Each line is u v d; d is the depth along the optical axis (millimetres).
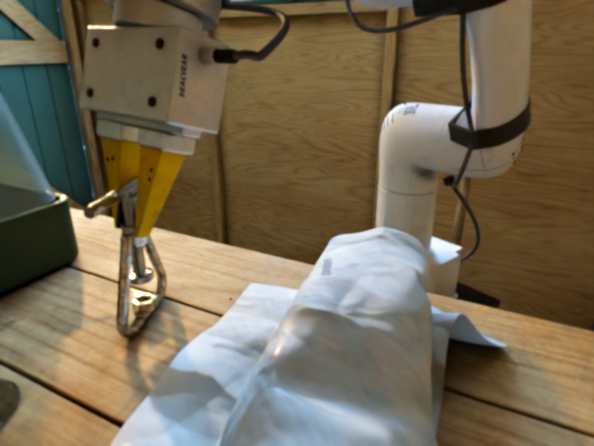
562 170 1264
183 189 1992
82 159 2050
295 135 1630
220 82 275
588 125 1198
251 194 1820
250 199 1832
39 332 317
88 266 414
